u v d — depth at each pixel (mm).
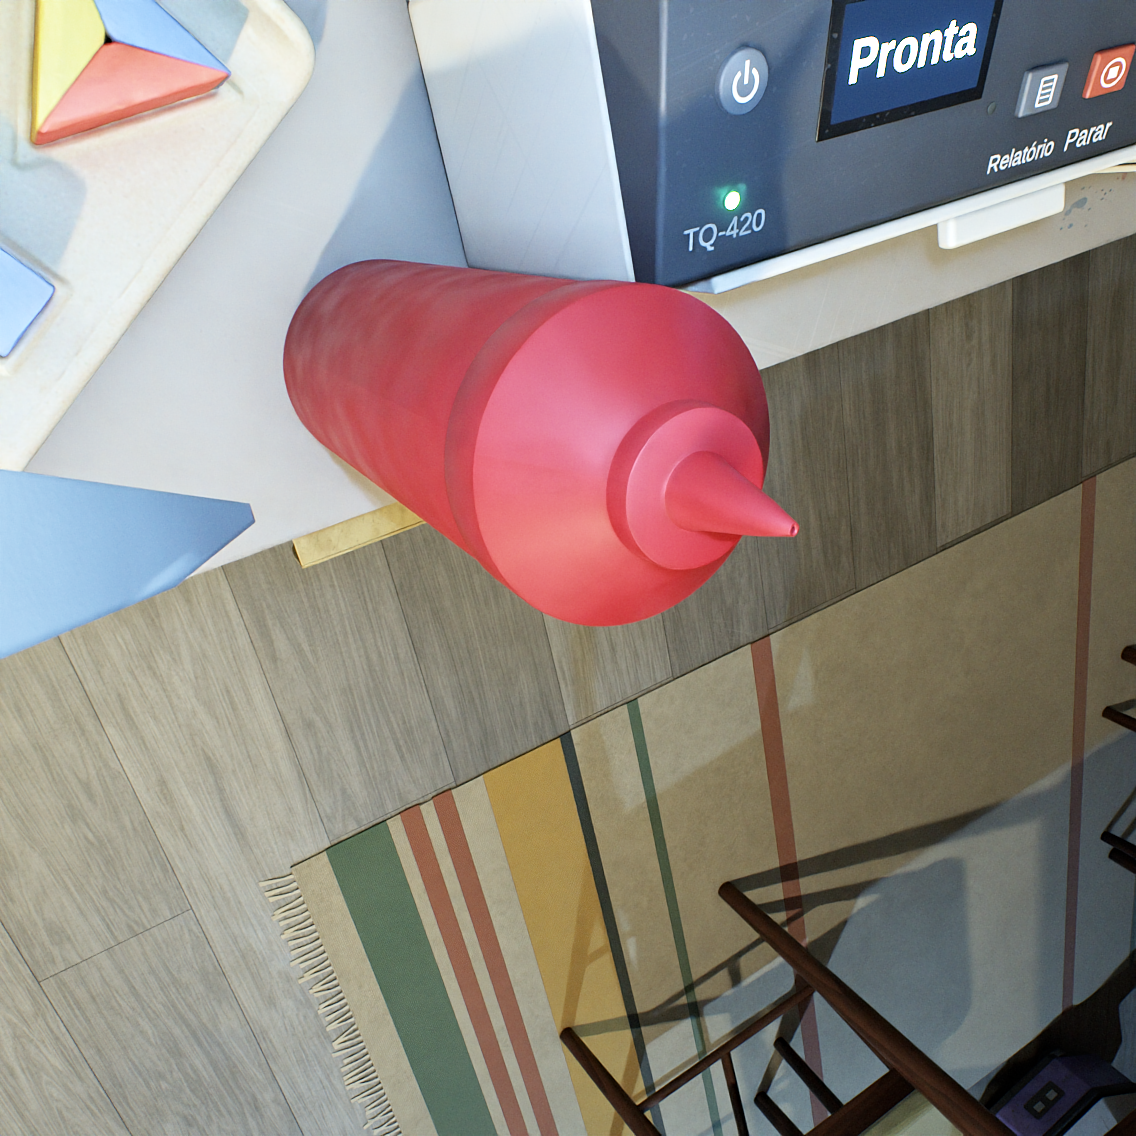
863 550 1652
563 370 201
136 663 1141
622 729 1518
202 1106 1373
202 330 343
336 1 331
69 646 1100
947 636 1822
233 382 353
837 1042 2068
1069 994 2501
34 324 303
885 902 1993
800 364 1466
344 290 324
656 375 203
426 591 1289
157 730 1177
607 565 213
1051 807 2181
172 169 313
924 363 1585
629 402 200
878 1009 2103
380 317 279
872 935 2007
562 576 216
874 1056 2154
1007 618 1891
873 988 2069
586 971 1646
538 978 1598
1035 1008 2437
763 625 1597
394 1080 1520
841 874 1895
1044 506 1839
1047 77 287
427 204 366
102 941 1227
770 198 263
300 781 1288
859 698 1759
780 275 451
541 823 1500
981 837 2085
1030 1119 2358
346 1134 1513
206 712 1199
